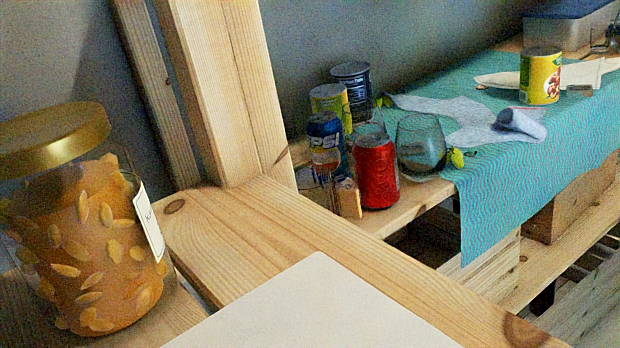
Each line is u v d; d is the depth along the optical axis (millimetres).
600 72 1054
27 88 750
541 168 930
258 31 508
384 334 288
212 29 426
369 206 761
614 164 1372
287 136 1069
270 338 302
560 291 1665
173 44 432
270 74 531
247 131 477
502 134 894
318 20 1027
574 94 992
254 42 509
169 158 872
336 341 291
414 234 1346
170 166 885
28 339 342
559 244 1226
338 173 841
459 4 1269
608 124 1054
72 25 761
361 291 324
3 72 726
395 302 310
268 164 565
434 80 1224
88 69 794
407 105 1098
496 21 1380
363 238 376
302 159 969
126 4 753
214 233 419
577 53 1217
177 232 430
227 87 450
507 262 1060
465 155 858
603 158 1085
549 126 916
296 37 1008
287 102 1042
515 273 1098
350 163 918
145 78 803
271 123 551
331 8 1038
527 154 884
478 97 1081
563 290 1667
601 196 1366
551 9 1259
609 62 1117
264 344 299
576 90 991
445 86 1175
